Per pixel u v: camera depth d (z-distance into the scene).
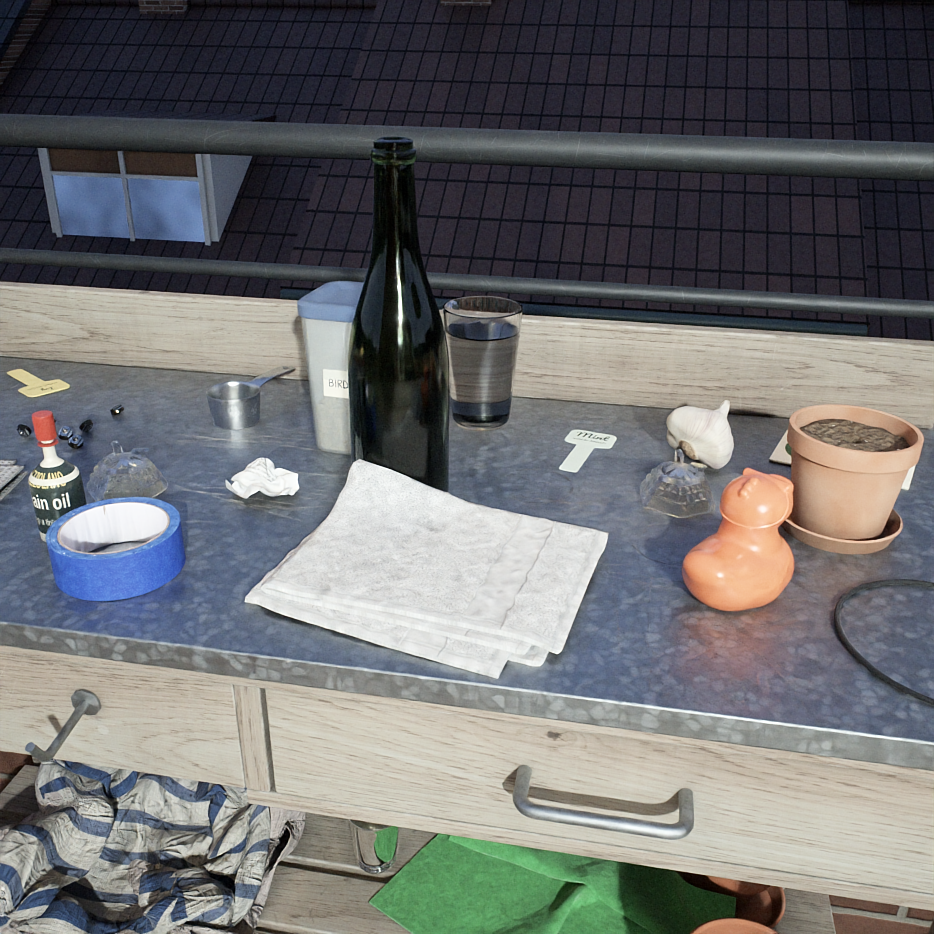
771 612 0.671
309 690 0.626
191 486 0.840
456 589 0.667
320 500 0.819
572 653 0.625
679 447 0.889
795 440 0.741
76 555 0.664
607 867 1.165
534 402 1.033
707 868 0.660
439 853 1.191
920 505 0.822
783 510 0.654
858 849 0.626
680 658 0.621
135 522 0.744
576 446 0.927
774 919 1.089
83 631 0.642
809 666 0.615
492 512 0.762
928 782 0.593
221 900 1.024
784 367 0.977
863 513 0.733
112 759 0.727
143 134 1.200
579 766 0.641
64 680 0.700
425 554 0.709
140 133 1.200
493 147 1.126
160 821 1.197
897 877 0.630
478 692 0.598
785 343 0.966
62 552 0.667
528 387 1.040
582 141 1.107
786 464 0.893
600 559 0.734
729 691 0.591
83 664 0.689
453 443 0.931
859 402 0.978
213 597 0.681
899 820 0.610
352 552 0.710
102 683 0.694
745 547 0.665
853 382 0.970
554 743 0.637
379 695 0.615
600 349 1.006
